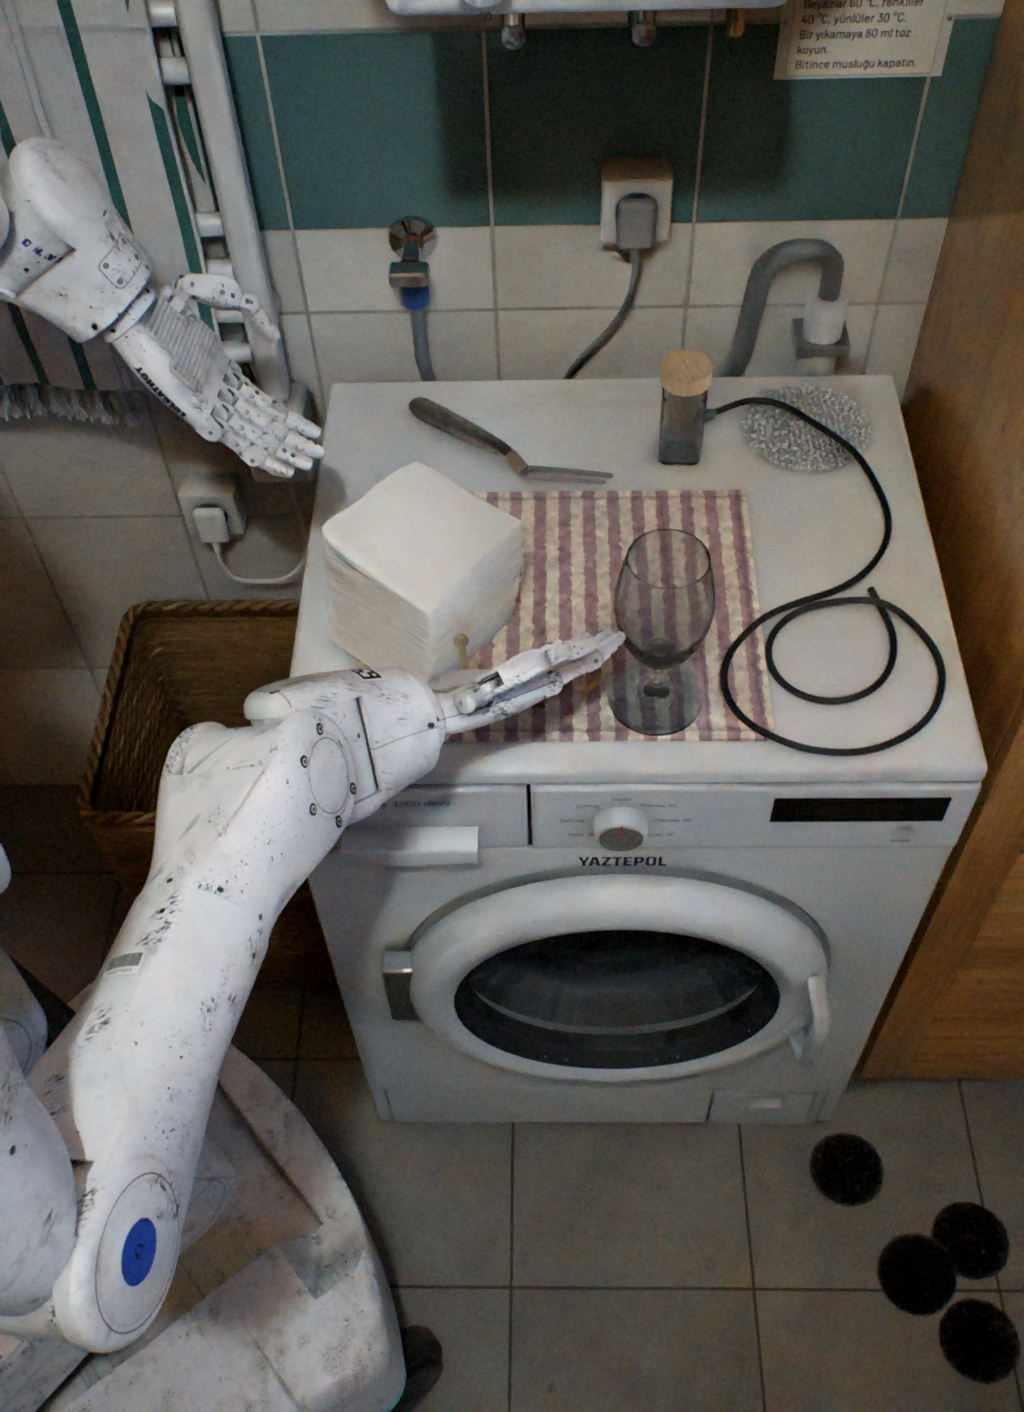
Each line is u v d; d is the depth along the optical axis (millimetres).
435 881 1296
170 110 1233
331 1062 1885
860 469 1351
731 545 1287
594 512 1320
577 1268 1710
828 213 1345
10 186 890
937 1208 1742
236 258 1307
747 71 1231
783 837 1216
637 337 1469
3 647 1907
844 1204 1733
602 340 1434
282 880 791
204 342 1019
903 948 1392
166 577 1786
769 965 1331
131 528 1714
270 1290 1345
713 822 1198
